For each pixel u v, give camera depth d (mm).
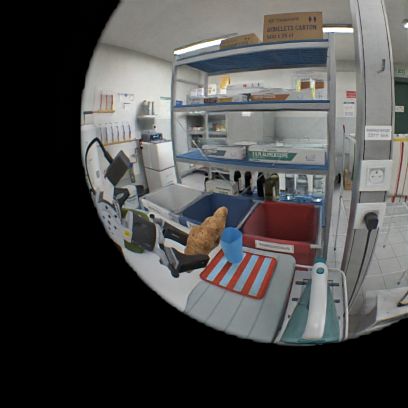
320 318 138
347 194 2600
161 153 1990
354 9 373
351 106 3133
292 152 984
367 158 387
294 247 554
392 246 1278
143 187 1838
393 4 1207
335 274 359
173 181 2187
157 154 1917
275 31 981
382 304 381
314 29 956
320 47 883
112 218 94
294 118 3301
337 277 347
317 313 149
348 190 2753
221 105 977
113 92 1394
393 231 1516
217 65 1237
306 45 882
